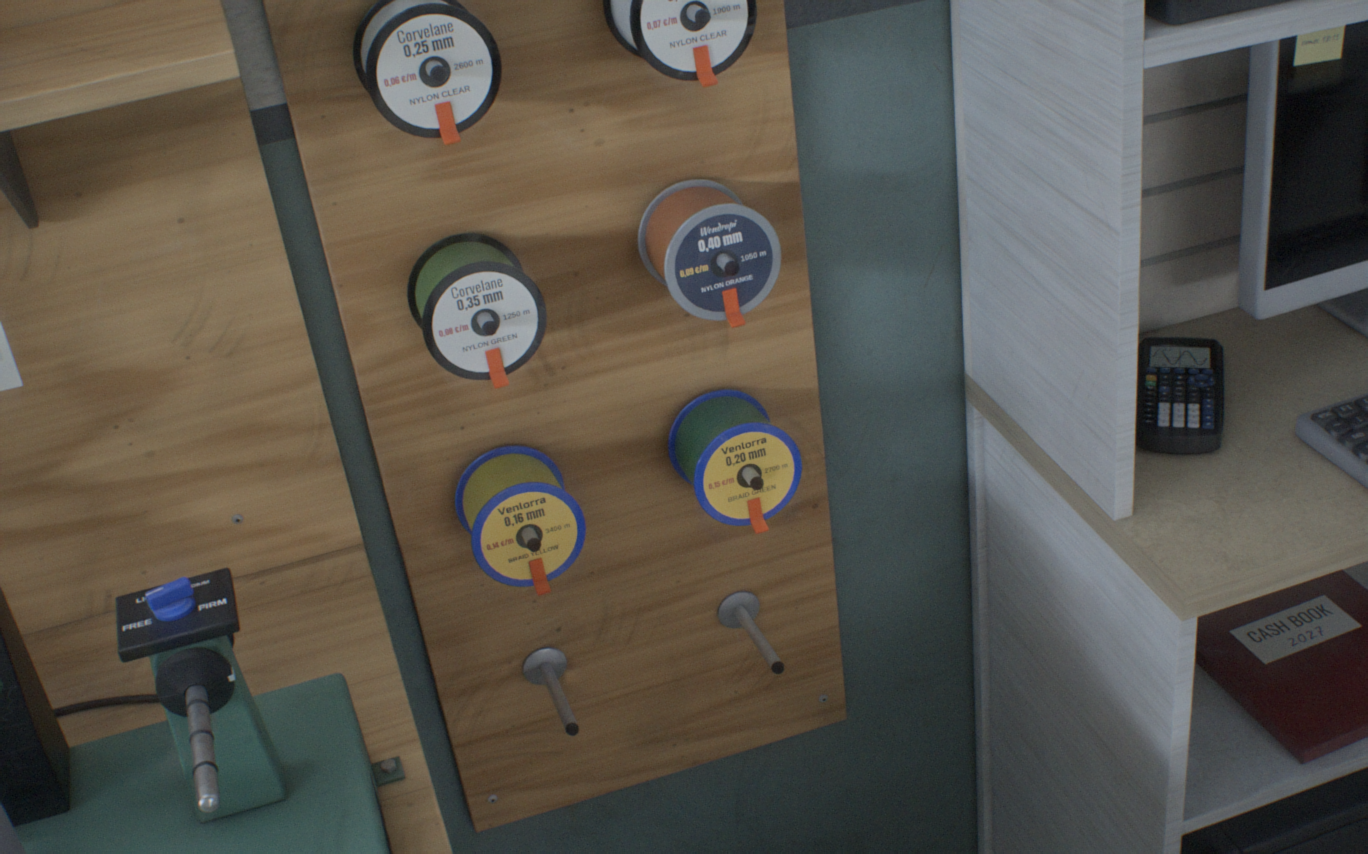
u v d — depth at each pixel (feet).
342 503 4.845
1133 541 4.519
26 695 3.539
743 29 4.172
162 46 3.627
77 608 4.740
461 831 5.679
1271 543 4.437
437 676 5.241
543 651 5.306
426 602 5.094
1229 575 4.344
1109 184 4.122
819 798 6.136
